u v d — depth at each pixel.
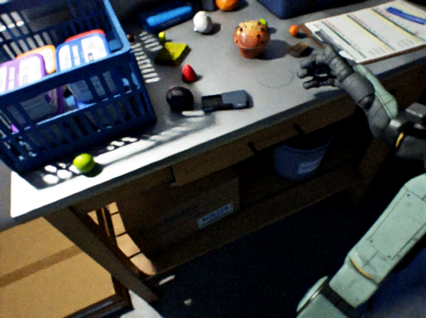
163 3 0.921
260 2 0.887
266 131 0.666
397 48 0.682
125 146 0.587
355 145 1.568
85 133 0.616
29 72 0.537
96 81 0.537
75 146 0.582
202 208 1.011
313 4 0.813
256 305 1.177
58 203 0.533
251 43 0.675
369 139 1.448
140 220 0.910
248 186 1.224
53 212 0.590
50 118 0.550
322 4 0.826
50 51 0.715
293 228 1.361
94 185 0.537
